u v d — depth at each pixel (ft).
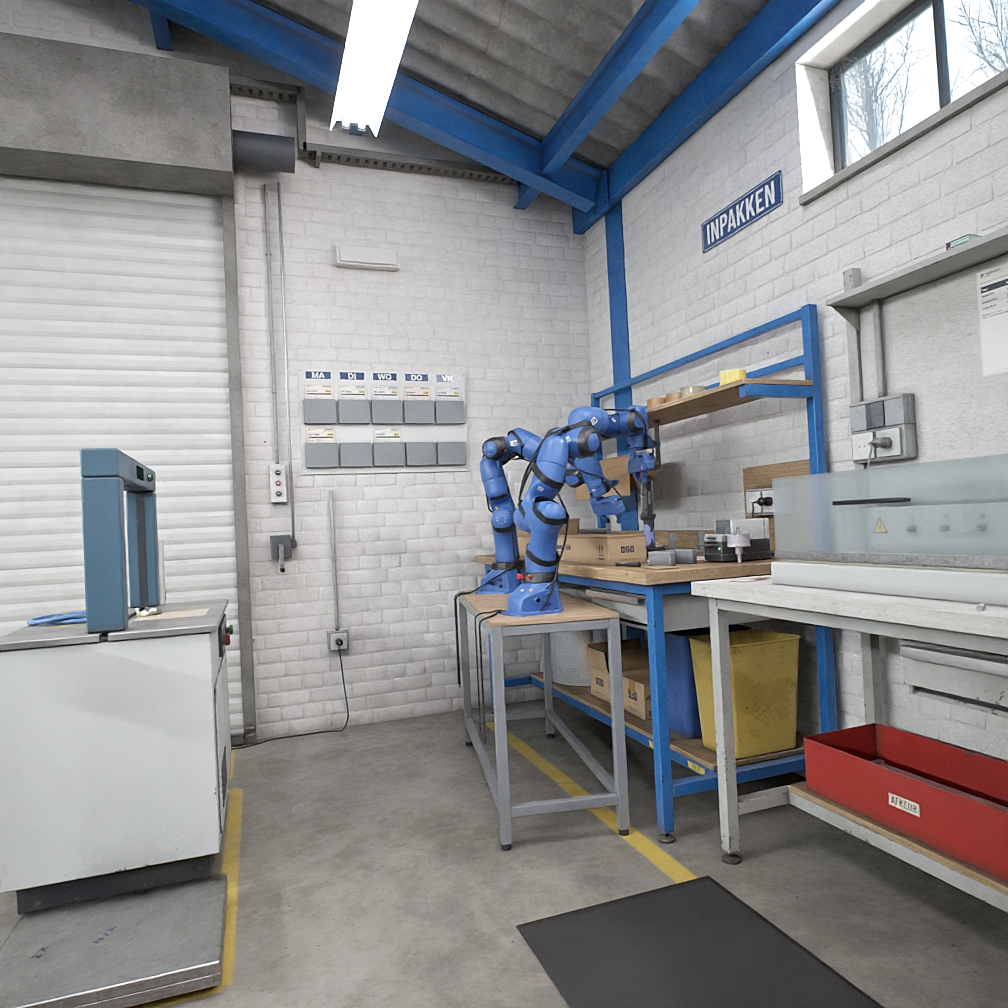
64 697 6.311
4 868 6.108
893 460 7.245
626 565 8.183
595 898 6.315
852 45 8.268
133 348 11.183
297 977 5.386
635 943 5.594
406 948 5.698
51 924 5.811
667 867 6.807
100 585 6.511
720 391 8.294
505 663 13.259
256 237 11.970
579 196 12.506
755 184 9.317
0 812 6.113
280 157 11.365
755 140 9.288
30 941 5.571
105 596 6.522
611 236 13.004
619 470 11.066
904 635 4.849
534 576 7.905
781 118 8.822
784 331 8.924
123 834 6.434
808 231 8.469
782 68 8.750
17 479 10.529
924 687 4.808
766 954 5.366
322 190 12.375
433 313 13.004
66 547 10.729
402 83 11.627
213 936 5.541
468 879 6.766
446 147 13.187
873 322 7.406
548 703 11.043
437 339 13.017
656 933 5.714
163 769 6.566
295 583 12.008
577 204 12.767
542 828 7.812
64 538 10.716
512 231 13.589
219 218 11.720
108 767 6.411
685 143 10.753
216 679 7.352
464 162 13.299
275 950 5.751
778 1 8.447
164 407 11.282
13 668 6.184
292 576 11.996
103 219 11.121
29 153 9.988
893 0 7.544
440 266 13.074
